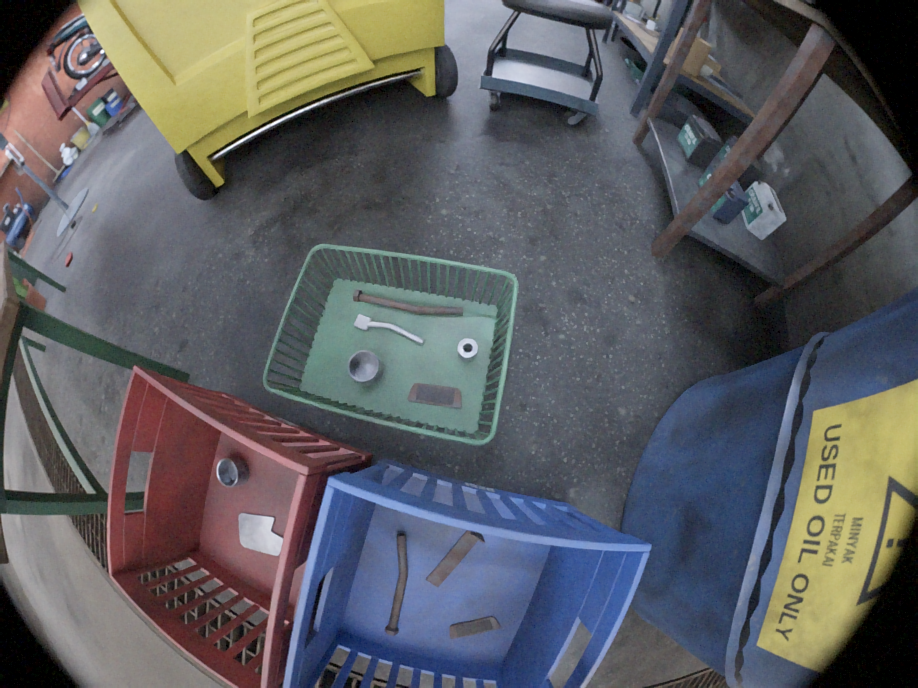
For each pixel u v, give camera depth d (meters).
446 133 0.695
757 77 0.428
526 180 0.634
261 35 0.333
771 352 0.493
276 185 0.654
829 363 0.143
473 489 0.397
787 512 0.124
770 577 0.104
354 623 0.356
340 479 0.234
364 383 0.470
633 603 0.339
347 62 0.489
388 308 0.532
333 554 0.255
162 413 0.316
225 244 0.601
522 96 0.772
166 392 0.251
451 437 0.373
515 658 0.298
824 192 0.307
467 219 0.596
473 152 0.666
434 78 0.672
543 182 0.633
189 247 0.608
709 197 0.365
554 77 0.700
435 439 0.467
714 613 0.150
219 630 0.219
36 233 0.952
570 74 0.718
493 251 0.570
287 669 0.158
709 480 0.259
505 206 0.607
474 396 0.483
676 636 0.209
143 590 0.188
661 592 0.259
